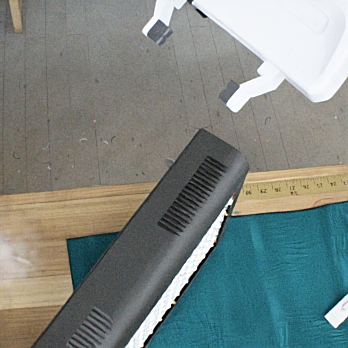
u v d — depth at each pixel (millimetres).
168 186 656
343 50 406
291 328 862
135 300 596
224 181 669
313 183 984
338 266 915
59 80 2169
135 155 2043
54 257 888
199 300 874
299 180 985
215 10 451
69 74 2185
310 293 891
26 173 1978
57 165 2001
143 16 2350
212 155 679
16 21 2203
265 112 2171
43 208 925
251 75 2248
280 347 847
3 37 2251
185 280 825
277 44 429
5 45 2232
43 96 2130
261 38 434
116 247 618
